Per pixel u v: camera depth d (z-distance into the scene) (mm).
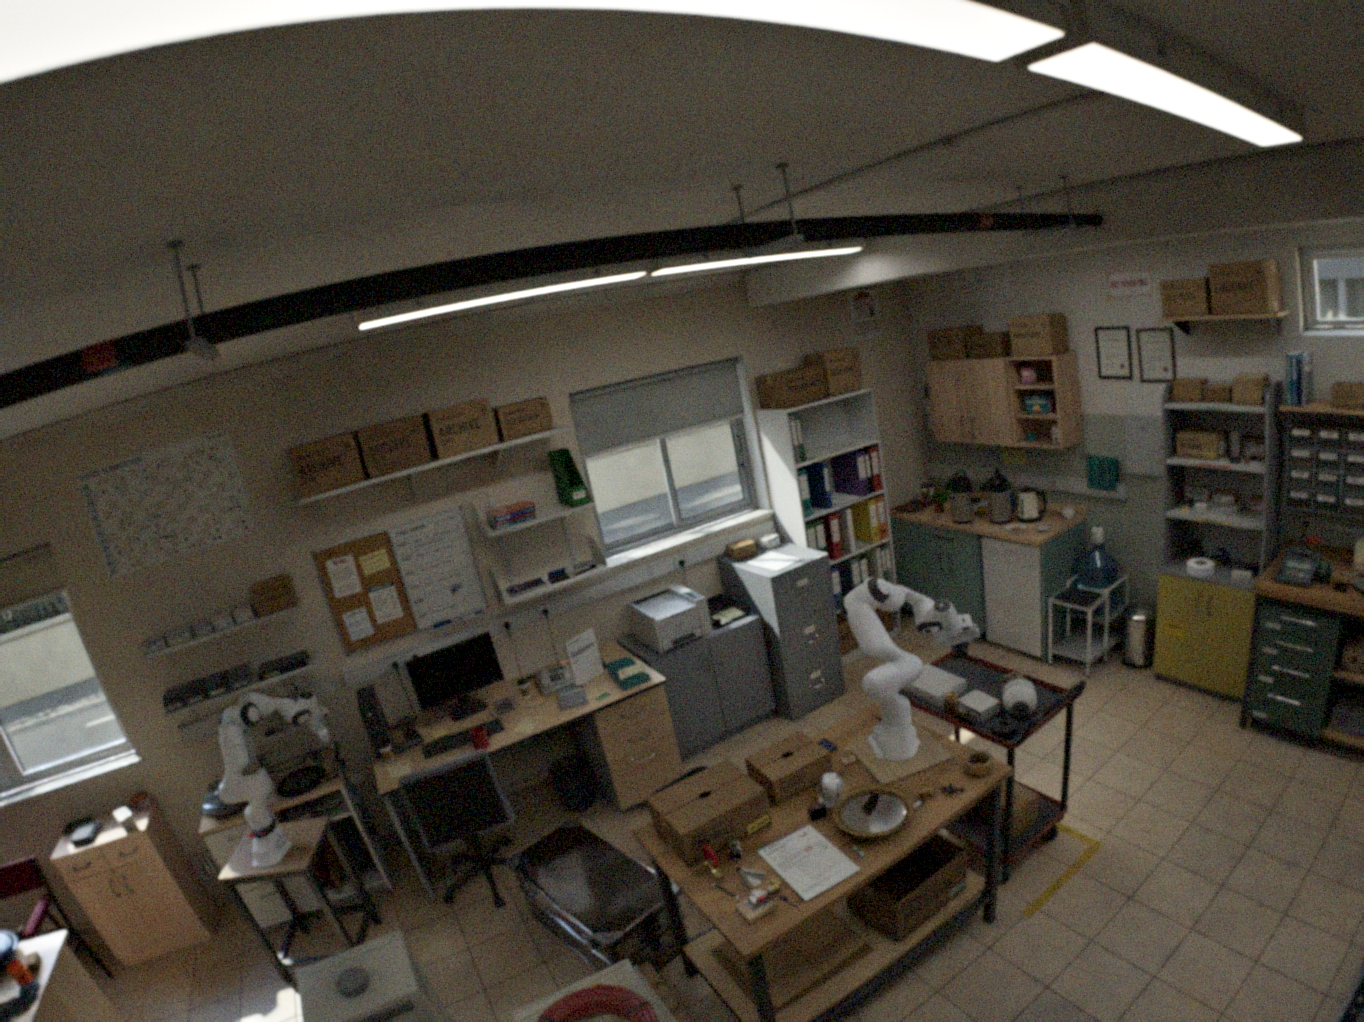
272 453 3235
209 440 3064
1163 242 3311
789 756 2642
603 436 4198
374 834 3592
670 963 2666
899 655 2443
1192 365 3397
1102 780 3113
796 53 839
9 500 2573
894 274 3328
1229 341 3157
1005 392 4329
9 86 382
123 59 431
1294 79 948
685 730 4112
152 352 1009
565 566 4126
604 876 2818
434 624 3728
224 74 531
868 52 860
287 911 3053
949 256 2998
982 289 4544
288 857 2643
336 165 889
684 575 4538
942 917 2386
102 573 2859
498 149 1026
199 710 3175
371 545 3543
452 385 3654
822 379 4496
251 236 1090
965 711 2633
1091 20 664
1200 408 3174
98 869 2658
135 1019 2404
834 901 1911
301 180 902
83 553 2800
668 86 900
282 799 3043
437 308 2399
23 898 2682
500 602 3956
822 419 4883
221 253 1126
